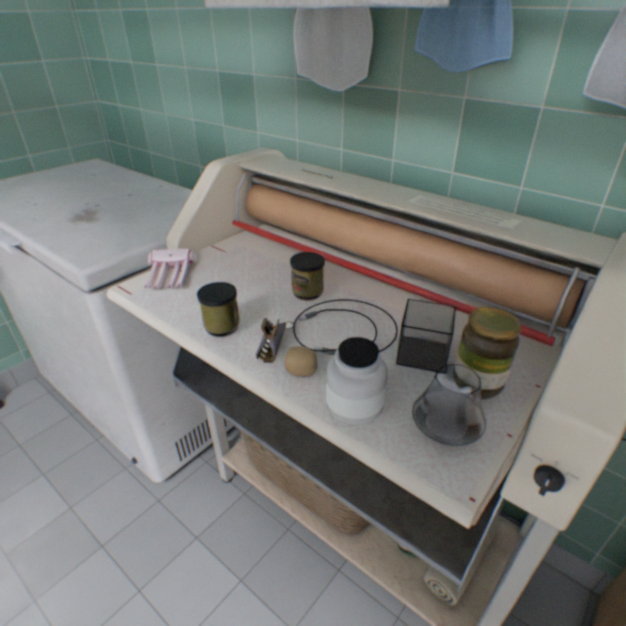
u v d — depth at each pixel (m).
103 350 1.133
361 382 0.546
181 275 0.883
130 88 1.540
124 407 1.253
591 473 0.561
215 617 1.161
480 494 0.502
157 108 1.494
